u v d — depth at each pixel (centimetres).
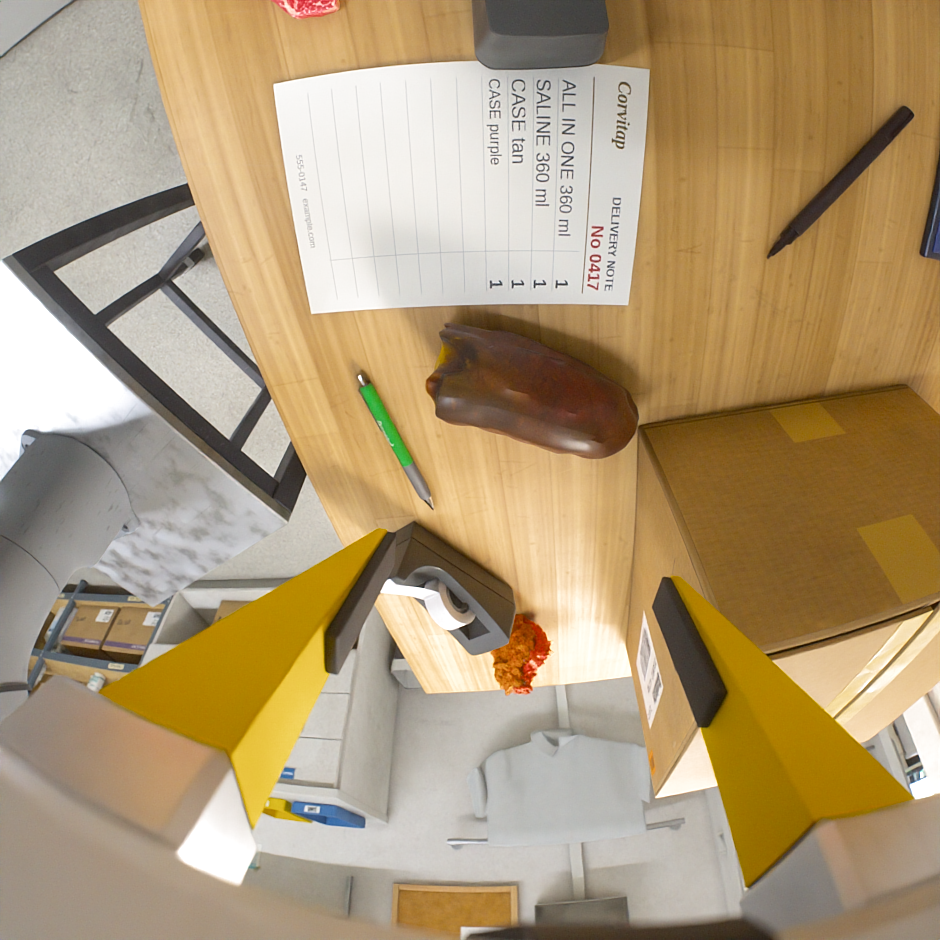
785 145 21.9
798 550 23.7
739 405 34.3
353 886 128.3
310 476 39.3
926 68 16.1
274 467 154.8
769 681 5.4
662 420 35.4
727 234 26.0
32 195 90.0
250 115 21.6
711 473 30.0
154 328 120.5
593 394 28.5
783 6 16.3
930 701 43.6
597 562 46.5
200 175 23.6
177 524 51.1
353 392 34.0
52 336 34.8
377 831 145.1
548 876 125.5
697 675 6.1
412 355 32.1
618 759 147.0
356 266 27.8
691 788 40.1
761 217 25.0
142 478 46.4
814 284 27.5
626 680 180.2
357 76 20.6
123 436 42.6
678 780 36.3
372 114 22.0
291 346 31.5
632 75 20.3
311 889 127.2
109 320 75.3
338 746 129.5
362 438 36.7
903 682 25.7
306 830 146.2
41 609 34.4
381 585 8.1
